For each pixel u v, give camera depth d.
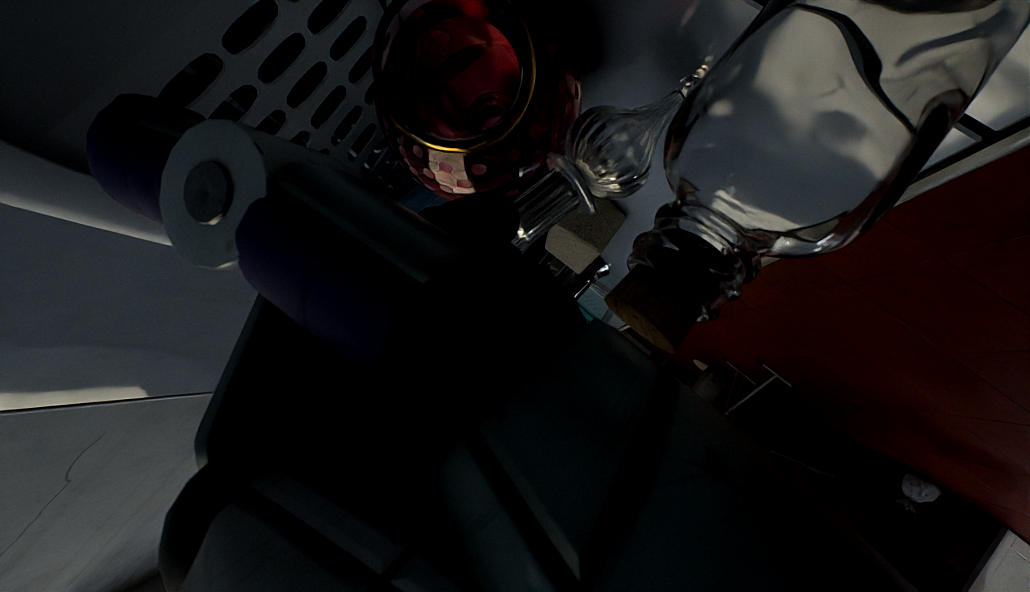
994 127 0.104
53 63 0.176
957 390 1.846
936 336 1.656
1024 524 2.436
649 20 0.151
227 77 0.237
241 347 0.053
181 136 0.050
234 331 0.930
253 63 0.245
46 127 0.183
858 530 3.383
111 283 0.633
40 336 0.601
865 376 2.330
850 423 3.069
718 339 3.644
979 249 1.223
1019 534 2.592
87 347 0.671
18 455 0.707
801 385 3.140
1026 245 1.118
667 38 0.152
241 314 0.911
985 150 0.109
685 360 5.286
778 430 4.837
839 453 3.880
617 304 0.072
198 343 0.865
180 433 1.028
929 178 0.126
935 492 2.852
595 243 0.296
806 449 4.638
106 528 1.042
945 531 2.837
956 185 1.119
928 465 2.707
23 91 0.173
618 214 0.303
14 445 0.689
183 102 0.338
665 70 0.166
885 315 1.773
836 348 2.302
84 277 0.596
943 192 1.160
